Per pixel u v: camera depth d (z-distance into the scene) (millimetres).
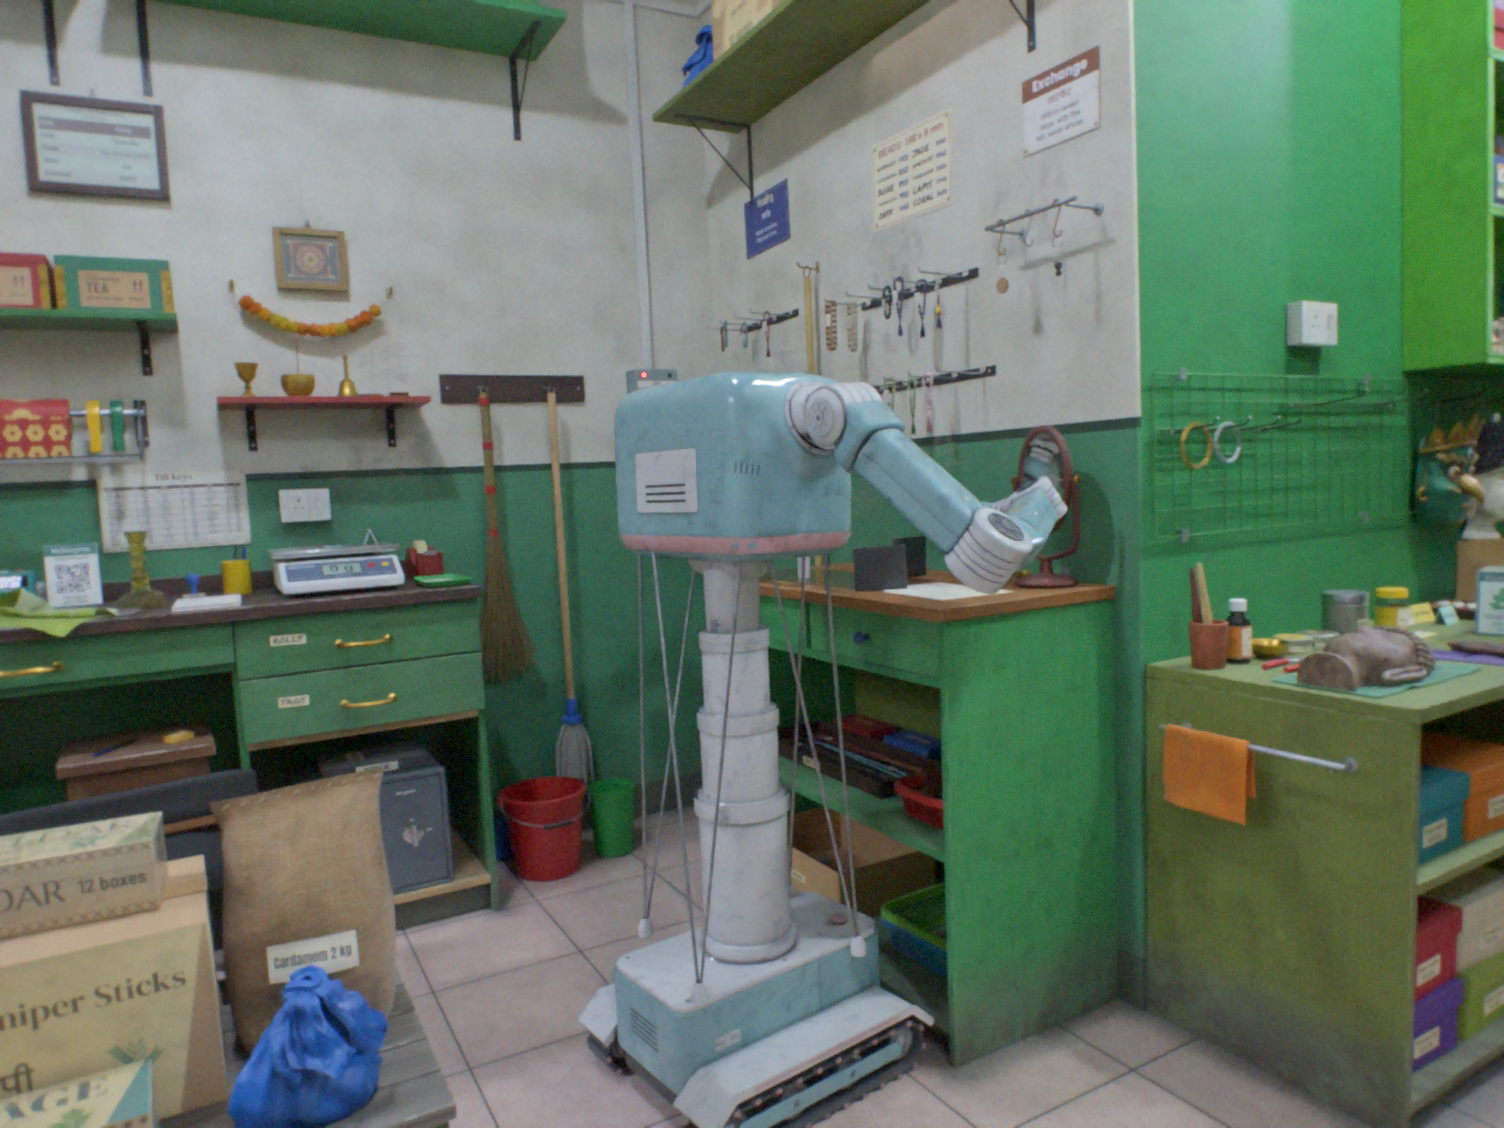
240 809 1222
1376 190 2178
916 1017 1924
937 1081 1743
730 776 1703
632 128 3082
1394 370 2249
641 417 1701
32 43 2338
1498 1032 1690
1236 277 1951
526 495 2997
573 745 2997
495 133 2892
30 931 1079
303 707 2282
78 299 2252
